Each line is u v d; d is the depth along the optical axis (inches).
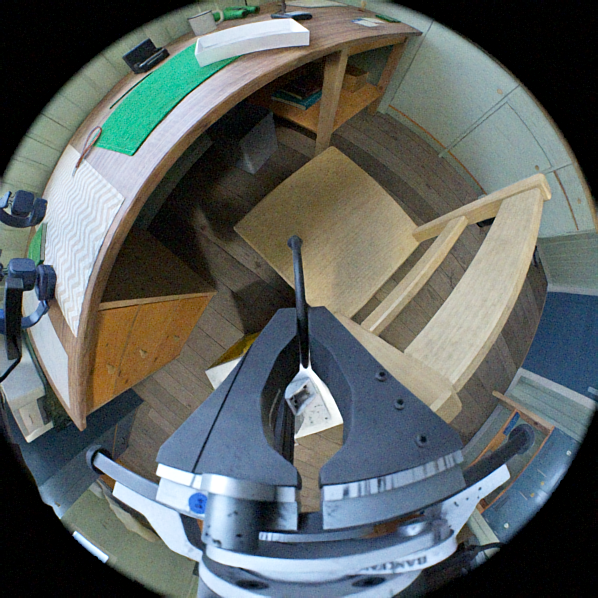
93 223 7.82
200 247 36.66
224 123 25.28
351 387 2.22
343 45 6.11
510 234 4.52
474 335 4.20
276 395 2.88
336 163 17.75
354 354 2.68
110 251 8.40
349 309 19.36
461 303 5.65
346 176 17.91
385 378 2.18
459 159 27.94
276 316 3.66
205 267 37.06
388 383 2.17
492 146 16.83
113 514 27.14
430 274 10.55
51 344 9.10
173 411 41.00
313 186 18.15
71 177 7.29
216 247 36.61
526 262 3.47
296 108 24.89
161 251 32.12
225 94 6.90
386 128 32.37
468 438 40.99
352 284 19.11
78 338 8.80
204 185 35.20
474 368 3.89
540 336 32.80
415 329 37.39
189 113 7.08
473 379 38.48
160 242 36.33
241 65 6.43
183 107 6.99
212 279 37.27
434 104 19.15
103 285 9.19
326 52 6.62
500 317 3.72
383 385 2.16
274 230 18.74
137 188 7.67
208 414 1.99
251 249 36.54
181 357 39.19
